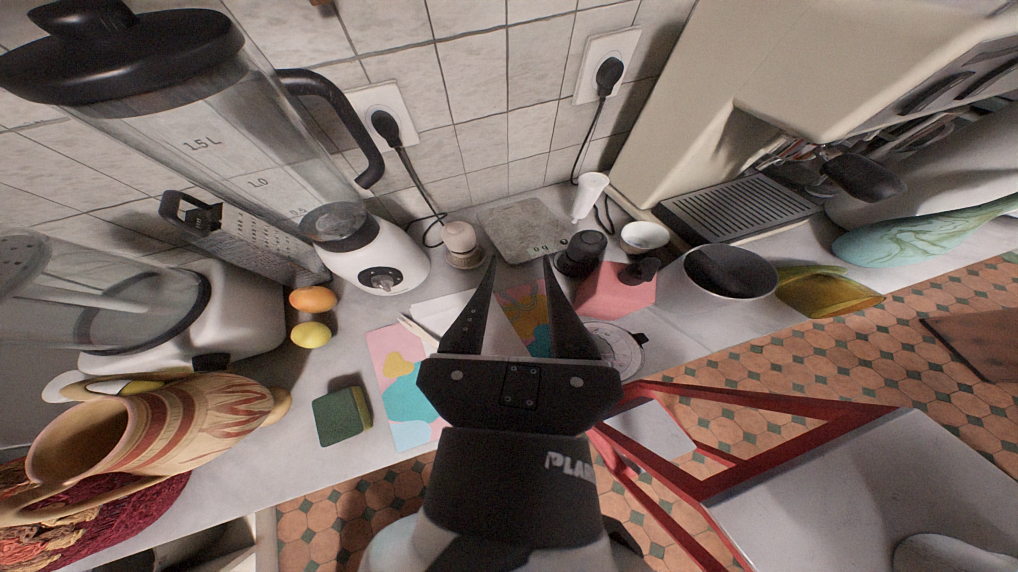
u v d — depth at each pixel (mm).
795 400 463
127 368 309
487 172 477
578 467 68
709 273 334
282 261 393
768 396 514
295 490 325
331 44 252
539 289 439
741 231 394
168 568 758
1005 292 1230
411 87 308
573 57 333
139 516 296
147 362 310
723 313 398
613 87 364
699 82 291
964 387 1053
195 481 338
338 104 196
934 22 165
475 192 519
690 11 324
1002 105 548
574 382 97
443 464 73
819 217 475
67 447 225
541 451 67
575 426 86
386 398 369
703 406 1087
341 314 447
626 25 316
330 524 984
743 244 458
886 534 281
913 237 351
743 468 348
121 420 266
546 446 68
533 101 373
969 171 330
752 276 340
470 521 57
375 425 356
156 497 307
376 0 234
